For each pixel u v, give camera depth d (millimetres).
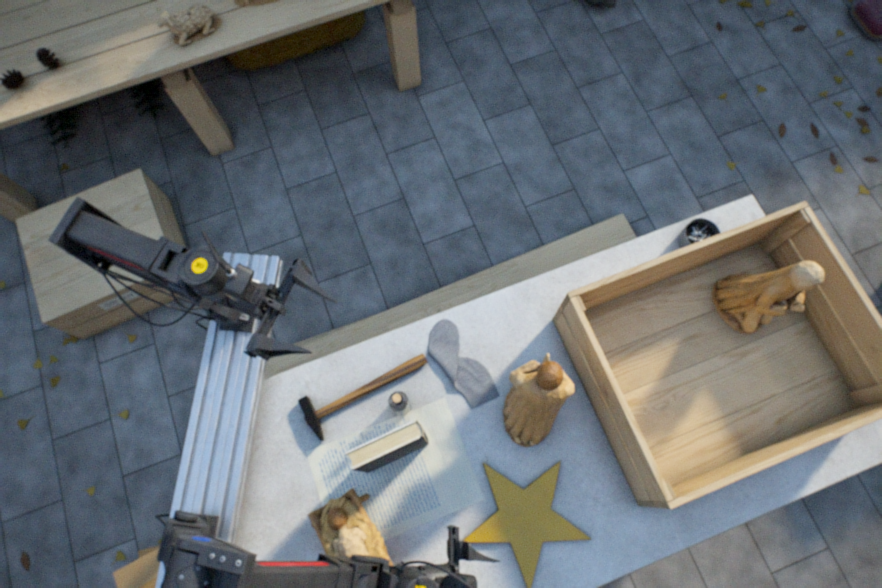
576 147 2161
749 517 1073
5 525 1805
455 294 1949
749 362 1148
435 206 2101
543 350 1177
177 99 1872
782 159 2127
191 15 1678
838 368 1136
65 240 955
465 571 1057
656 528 1071
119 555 1769
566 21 2337
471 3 2376
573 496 1092
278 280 1220
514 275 1964
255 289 878
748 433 1107
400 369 1150
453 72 2275
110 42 1738
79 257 1006
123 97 2278
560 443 1122
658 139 2164
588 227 2011
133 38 1740
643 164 2134
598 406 1099
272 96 2262
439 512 1089
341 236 2075
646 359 1155
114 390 1926
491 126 2197
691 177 2113
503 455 1117
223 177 2159
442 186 2125
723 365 1147
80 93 1684
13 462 1863
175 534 836
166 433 1880
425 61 2294
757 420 1114
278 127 2218
